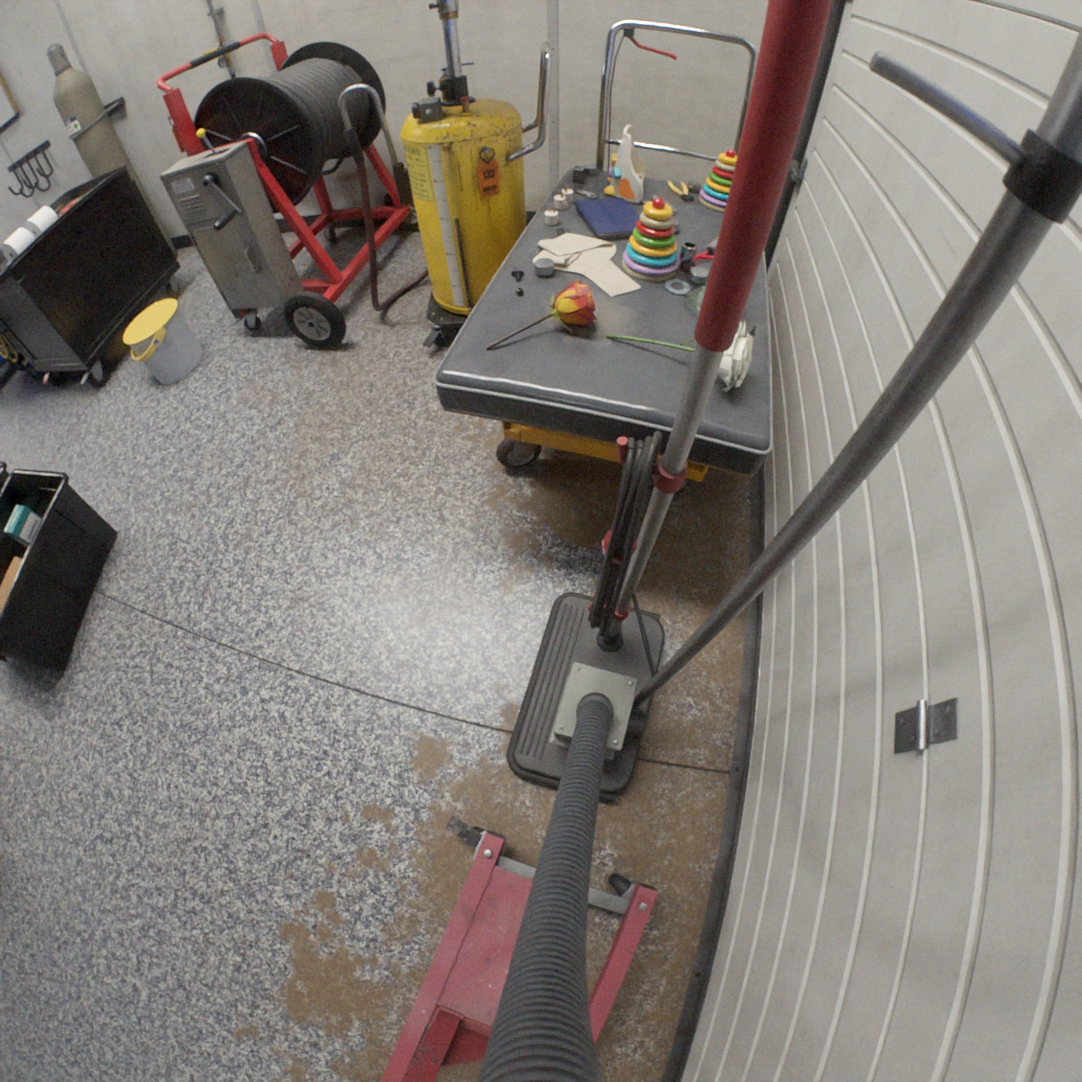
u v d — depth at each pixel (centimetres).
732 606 42.4
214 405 151.0
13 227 186.0
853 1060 30.3
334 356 157.9
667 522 125.6
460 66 85.8
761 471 130.0
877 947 37.2
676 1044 70.8
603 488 130.4
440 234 120.2
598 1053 70.9
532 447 125.1
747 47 81.9
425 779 98.9
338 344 160.8
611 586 67.3
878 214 65.0
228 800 95.0
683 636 112.2
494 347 81.8
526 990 19.7
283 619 115.4
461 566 121.2
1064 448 28.7
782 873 65.8
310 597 118.0
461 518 127.2
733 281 27.9
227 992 73.3
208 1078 60.6
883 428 20.1
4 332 128.1
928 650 46.9
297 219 131.4
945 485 48.1
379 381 150.8
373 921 84.6
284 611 116.4
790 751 77.9
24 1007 56.5
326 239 196.6
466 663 110.5
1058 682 26.6
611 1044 71.8
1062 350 28.2
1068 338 27.1
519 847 92.5
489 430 139.9
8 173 144.7
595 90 132.0
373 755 101.1
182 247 217.6
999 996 19.2
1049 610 29.3
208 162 96.7
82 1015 61.3
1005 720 31.9
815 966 46.4
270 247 130.3
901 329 59.9
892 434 20.1
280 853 90.3
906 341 58.5
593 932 83.9
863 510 69.4
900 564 56.5
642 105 133.9
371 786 98.0
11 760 93.0
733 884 82.8
